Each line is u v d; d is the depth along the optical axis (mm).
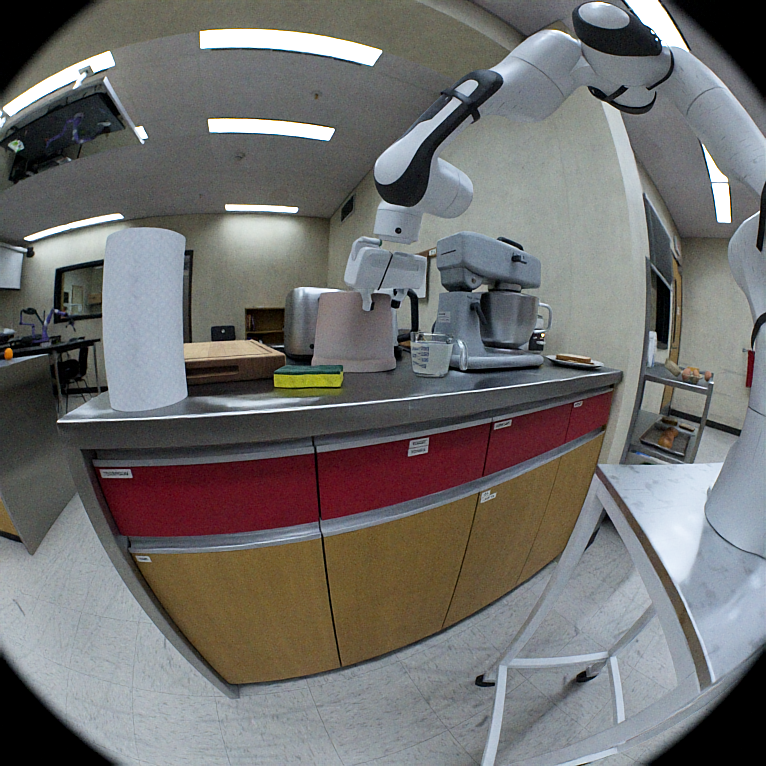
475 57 734
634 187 678
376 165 340
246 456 339
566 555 360
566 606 719
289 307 721
